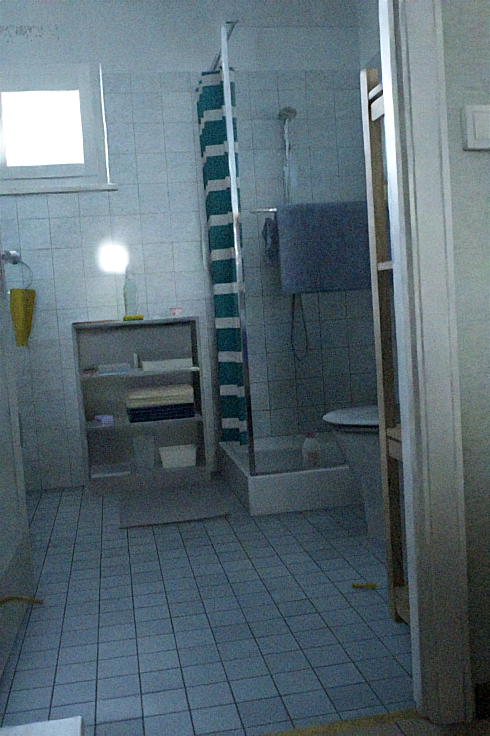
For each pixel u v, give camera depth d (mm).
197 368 3588
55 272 3698
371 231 1890
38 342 3707
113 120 3697
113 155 3709
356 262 2950
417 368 1420
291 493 3061
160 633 1987
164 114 3739
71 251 3705
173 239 3789
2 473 2000
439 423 1422
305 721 1520
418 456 1450
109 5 3664
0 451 1997
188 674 1752
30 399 3719
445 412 1423
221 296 3511
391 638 1866
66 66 3649
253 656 1821
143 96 3715
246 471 3144
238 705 1599
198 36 3750
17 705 1657
